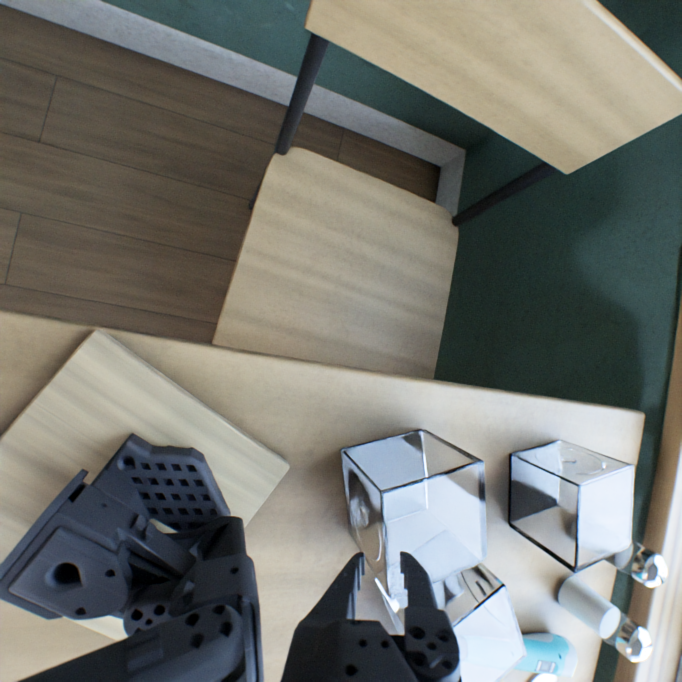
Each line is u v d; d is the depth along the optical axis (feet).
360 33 1.042
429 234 2.055
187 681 0.339
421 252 2.039
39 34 2.532
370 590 0.943
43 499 0.646
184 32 2.524
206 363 0.786
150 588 0.517
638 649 0.952
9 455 0.625
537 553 1.164
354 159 3.465
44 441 0.645
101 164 2.720
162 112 2.860
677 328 1.362
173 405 0.726
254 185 3.144
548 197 2.357
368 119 3.219
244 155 3.105
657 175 1.692
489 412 1.065
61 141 2.616
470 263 3.071
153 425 0.713
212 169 3.016
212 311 3.054
